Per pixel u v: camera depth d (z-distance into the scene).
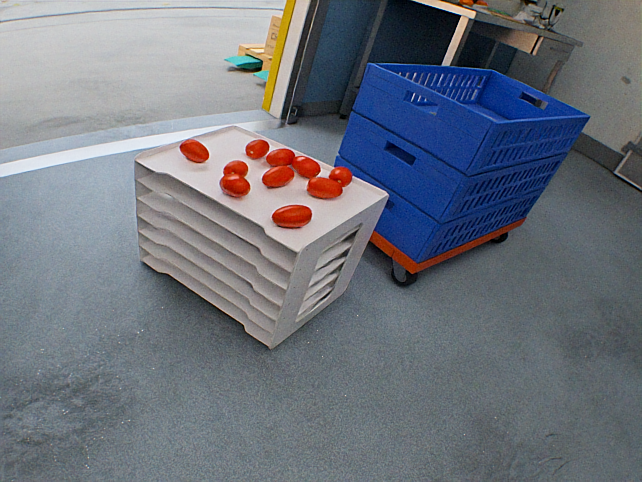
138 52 2.810
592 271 1.602
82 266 1.143
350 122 1.208
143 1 4.866
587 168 2.573
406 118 1.054
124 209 1.377
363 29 1.990
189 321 1.075
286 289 0.873
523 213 1.502
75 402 0.820
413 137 1.060
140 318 1.049
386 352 1.112
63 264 1.133
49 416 0.774
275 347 1.064
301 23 1.786
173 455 0.779
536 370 1.136
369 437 0.899
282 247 0.888
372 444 0.885
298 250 0.799
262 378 0.983
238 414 0.892
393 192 1.184
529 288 1.436
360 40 2.039
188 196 0.968
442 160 1.027
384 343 1.136
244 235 0.896
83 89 2.129
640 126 2.396
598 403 1.059
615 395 1.090
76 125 1.783
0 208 1.256
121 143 1.707
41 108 1.877
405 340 1.157
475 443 0.918
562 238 1.760
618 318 1.390
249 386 0.958
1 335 0.900
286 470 0.801
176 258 1.135
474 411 0.996
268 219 0.856
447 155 1.004
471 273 1.444
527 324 1.287
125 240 1.263
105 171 1.531
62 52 2.656
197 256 1.073
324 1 1.672
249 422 0.881
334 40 1.953
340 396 0.979
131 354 0.958
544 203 1.993
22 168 1.448
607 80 2.446
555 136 1.146
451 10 1.540
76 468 0.697
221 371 0.976
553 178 2.279
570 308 1.388
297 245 0.809
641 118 2.369
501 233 1.472
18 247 1.142
